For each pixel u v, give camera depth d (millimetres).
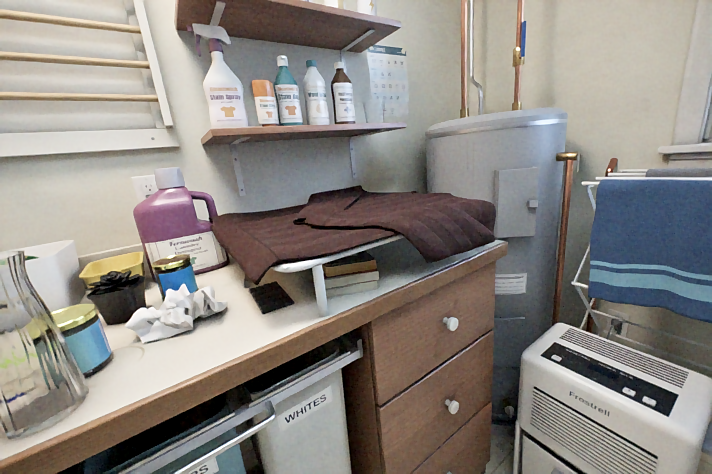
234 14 750
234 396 1067
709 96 882
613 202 810
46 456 314
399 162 1332
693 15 873
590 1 1056
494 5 1330
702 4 845
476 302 800
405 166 1357
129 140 768
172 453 435
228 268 812
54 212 725
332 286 580
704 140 935
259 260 486
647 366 755
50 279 580
